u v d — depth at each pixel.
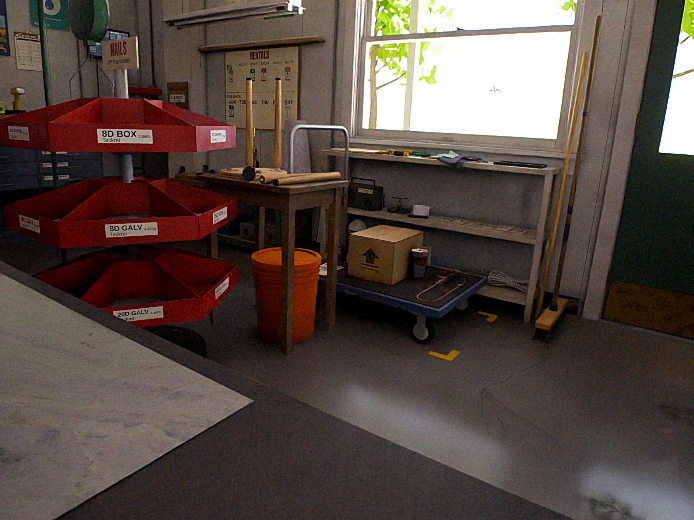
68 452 0.257
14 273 0.545
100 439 0.269
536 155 2.540
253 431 0.287
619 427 1.611
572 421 1.640
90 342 0.386
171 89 3.969
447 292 2.278
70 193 1.649
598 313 2.545
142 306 1.520
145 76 4.405
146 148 1.403
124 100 1.545
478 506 0.235
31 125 1.334
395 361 2.025
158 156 4.523
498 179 2.733
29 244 3.546
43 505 0.219
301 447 0.275
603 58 2.307
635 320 2.463
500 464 1.412
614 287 2.493
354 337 2.239
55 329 0.405
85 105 1.437
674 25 2.115
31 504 0.219
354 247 2.411
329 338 2.216
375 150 3.065
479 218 2.844
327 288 2.238
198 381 0.337
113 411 0.296
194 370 0.354
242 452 0.268
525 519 0.228
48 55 3.765
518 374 1.956
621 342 2.300
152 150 1.412
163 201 1.612
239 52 3.651
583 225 2.519
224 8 3.168
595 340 2.312
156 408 0.303
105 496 0.229
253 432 0.286
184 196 1.820
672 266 2.316
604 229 2.448
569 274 2.610
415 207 2.907
